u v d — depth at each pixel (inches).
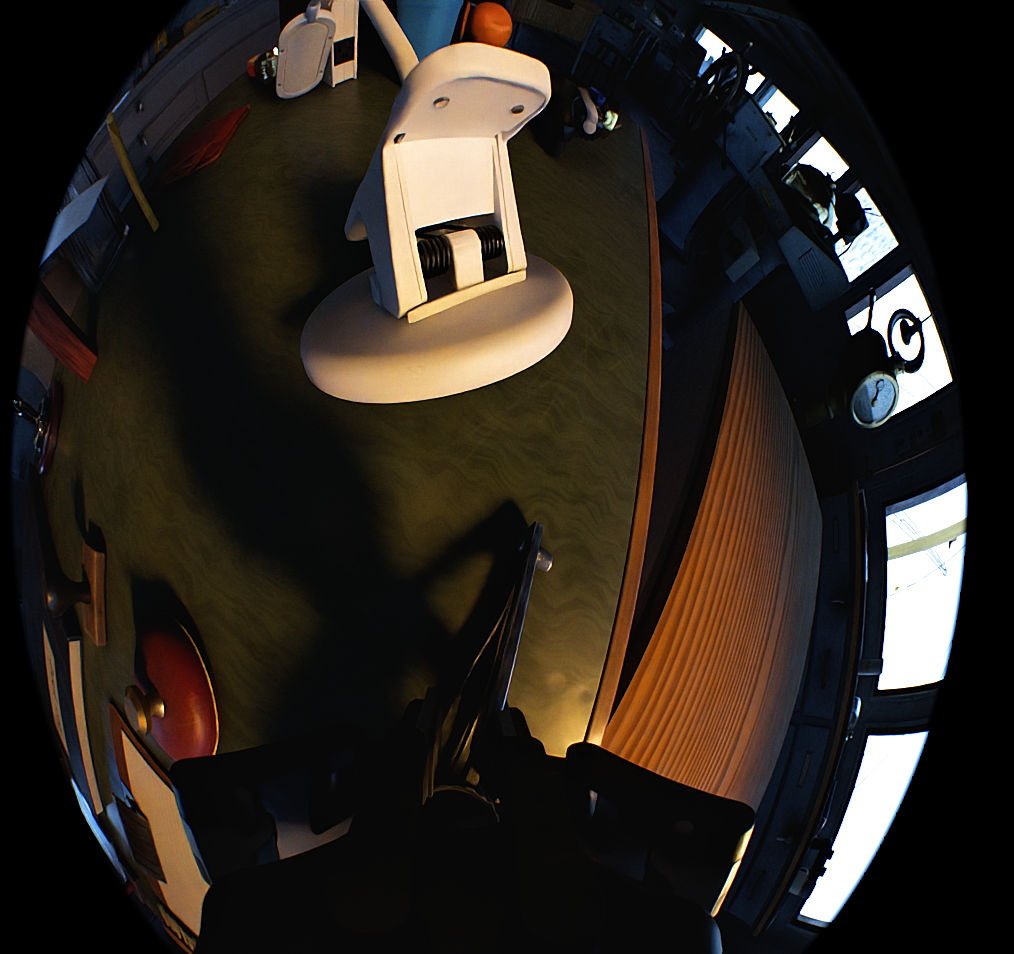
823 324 39.64
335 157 6.46
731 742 10.60
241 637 4.30
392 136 2.19
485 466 6.13
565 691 5.82
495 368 3.23
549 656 5.86
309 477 5.19
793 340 52.10
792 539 14.92
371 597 5.19
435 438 5.96
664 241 65.83
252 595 4.52
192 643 3.59
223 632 4.18
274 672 4.41
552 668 5.84
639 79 108.46
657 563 11.53
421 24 5.16
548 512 6.34
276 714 4.25
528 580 5.07
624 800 2.01
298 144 6.22
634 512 7.01
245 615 4.41
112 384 3.47
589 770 2.45
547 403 6.74
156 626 3.03
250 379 5.07
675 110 84.54
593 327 7.54
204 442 4.57
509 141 8.36
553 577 6.14
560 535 6.33
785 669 13.03
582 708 5.86
